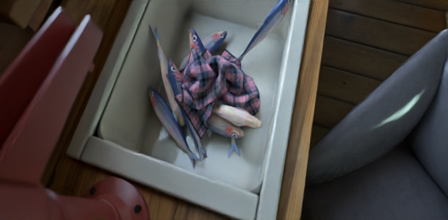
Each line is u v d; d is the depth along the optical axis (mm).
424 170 814
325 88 1449
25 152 205
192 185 405
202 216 405
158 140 636
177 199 415
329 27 1579
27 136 204
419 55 664
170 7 656
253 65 694
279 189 399
